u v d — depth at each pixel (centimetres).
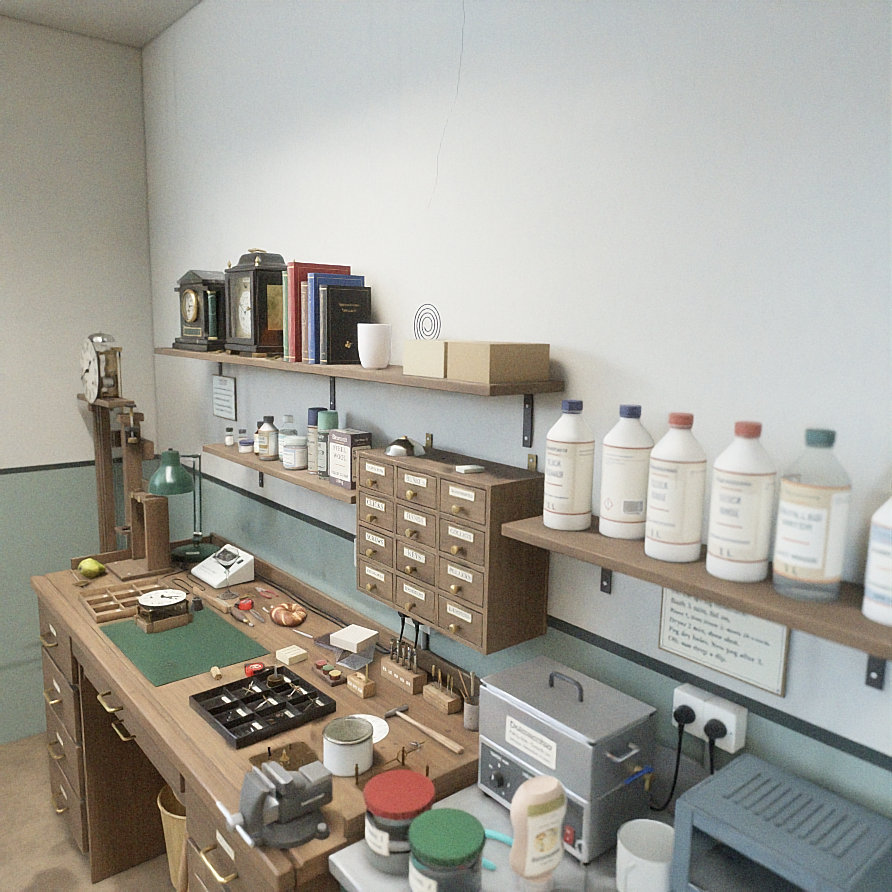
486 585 151.0
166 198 311.0
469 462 171.0
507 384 143.8
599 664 153.6
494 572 151.5
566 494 137.9
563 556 158.8
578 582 156.2
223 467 290.1
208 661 198.9
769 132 117.8
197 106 279.9
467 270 174.0
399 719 172.3
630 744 128.6
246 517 277.8
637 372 140.5
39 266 304.5
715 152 124.9
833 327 112.9
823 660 118.4
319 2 211.5
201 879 156.4
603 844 127.8
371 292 204.3
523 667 147.6
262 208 247.8
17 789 289.4
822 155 112.0
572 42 145.4
